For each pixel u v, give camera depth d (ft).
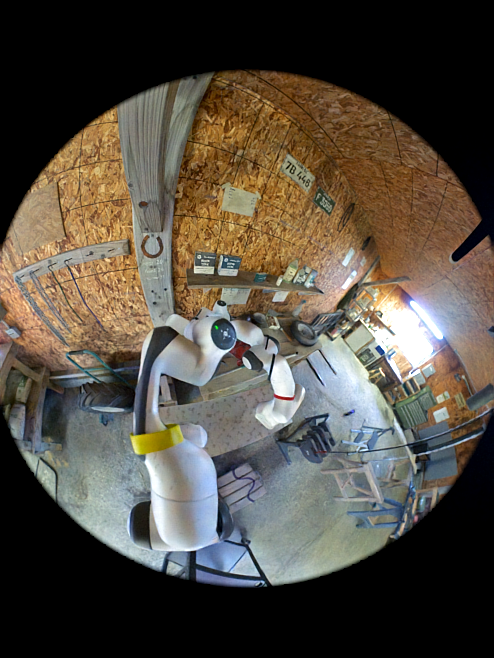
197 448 0.452
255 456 3.430
